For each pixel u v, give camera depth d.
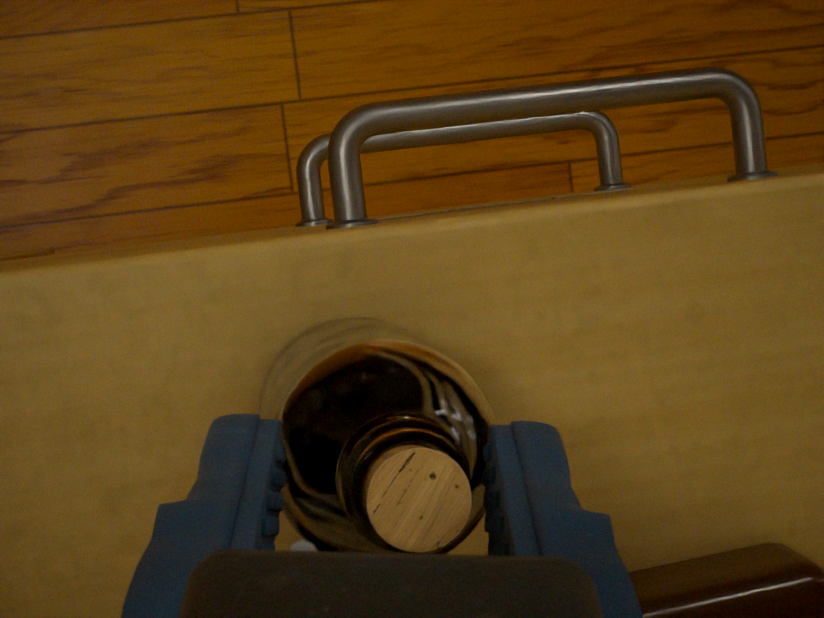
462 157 1.165
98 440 0.289
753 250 0.307
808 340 0.310
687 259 0.305
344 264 0.294
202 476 0.198
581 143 1.179
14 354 0.285
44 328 0.285
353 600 0.100
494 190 1.171
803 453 0.312
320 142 0.564
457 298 0.298
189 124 1.130
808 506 0.313
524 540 0.181
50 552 0.289
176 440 0.291
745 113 0.429
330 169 0.413
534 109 0.419
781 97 1.203
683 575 0.291
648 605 0.280
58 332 0.286
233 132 1.136
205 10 1.126
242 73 1.133
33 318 0.285
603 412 0.304
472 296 0.298
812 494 0.313
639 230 0.303
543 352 0.302
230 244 0.292
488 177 1.170
